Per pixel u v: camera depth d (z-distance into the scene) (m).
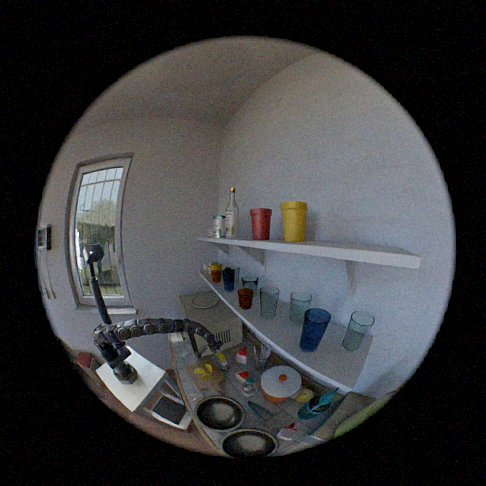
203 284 1.128
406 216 0.136
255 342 0.705
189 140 0.895
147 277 0.841
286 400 0.278
